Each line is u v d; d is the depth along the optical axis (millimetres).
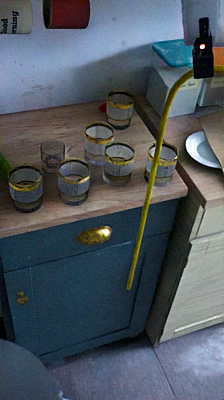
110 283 1378
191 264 1346
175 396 1651
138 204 1106
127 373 1697
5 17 939
